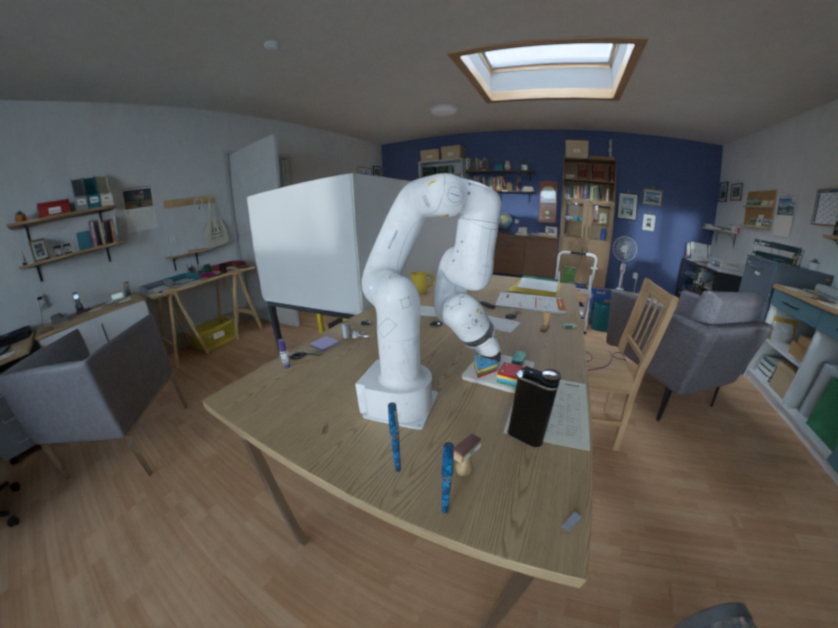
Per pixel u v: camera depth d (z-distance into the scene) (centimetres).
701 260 303.1
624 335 135.3
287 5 104.7
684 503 89.2
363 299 123.8
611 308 177.2
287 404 61.6
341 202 108.3
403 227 56.6
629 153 329.1
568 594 69.2
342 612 69.2
